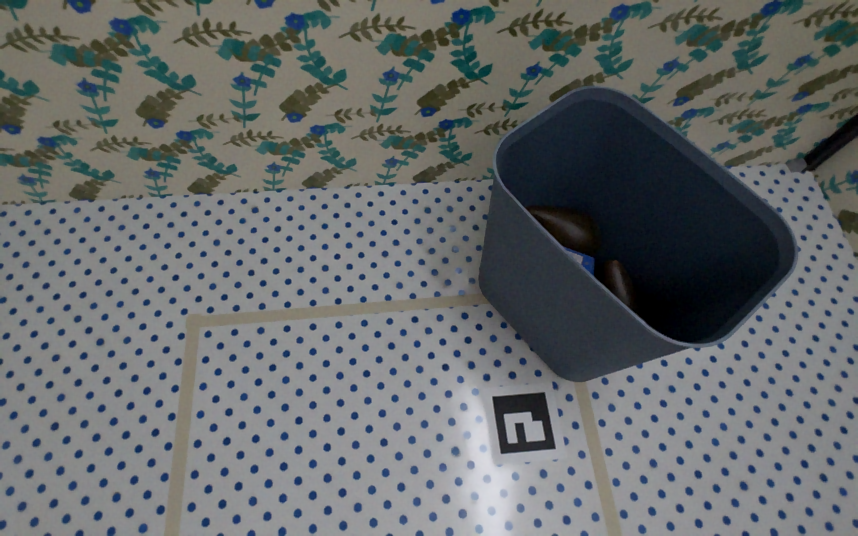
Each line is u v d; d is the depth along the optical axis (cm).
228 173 77.3
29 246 76.6
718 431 68.3
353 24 55.0
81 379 68.2
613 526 62.7
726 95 71.0
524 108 69.8
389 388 69.2
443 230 80.4
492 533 61.9
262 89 62.4
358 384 69.3
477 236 80.2
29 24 51.6
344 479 64.0
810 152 86.0
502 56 61.0
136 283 74.6
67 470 63.3
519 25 57.1
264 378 69.2
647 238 62.4
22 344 70.0
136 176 76.0
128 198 80.9
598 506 63.7
